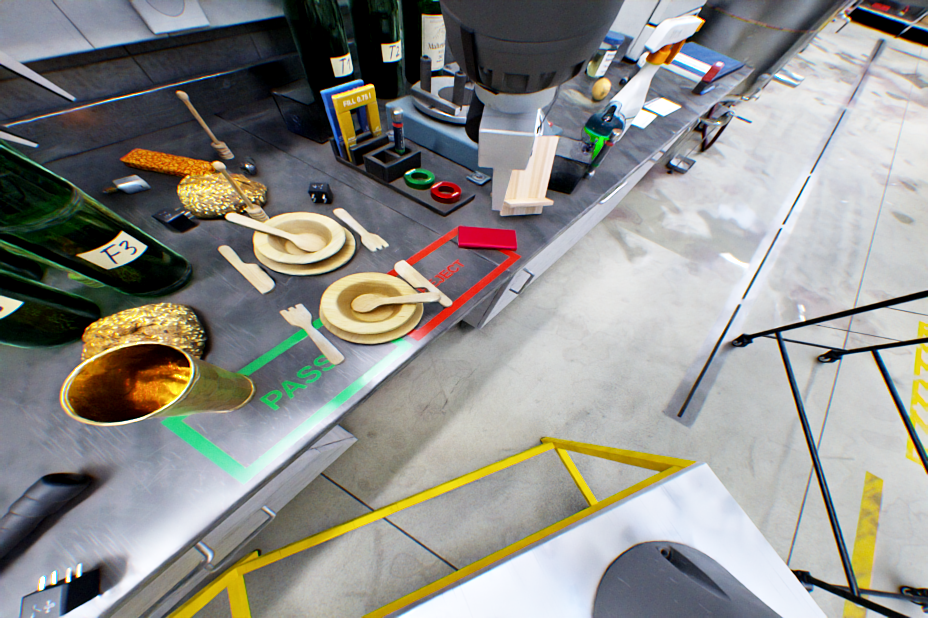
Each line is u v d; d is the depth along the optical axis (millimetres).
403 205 505
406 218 492
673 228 1913
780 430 1347
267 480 308
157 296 376
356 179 520
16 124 407
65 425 302
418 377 1250
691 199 2084
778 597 437
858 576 1110
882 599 1085
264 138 539
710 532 465
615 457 723
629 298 1595
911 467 1344
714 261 1816
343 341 380
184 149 501
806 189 2340
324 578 919
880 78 3835
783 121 2866
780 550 1118
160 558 265
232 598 782
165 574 452
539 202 484
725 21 1300
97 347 310
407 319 369
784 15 1234
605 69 805
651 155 680
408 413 1177
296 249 422
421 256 459
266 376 348
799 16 1235
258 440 317
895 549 1171
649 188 2082
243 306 385
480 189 549
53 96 422
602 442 1221
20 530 247
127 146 488
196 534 276
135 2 381
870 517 1217
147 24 401
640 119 744
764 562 455
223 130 535
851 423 1411
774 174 2385
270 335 371
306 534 963
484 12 149
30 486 256
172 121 519
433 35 597
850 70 3832
